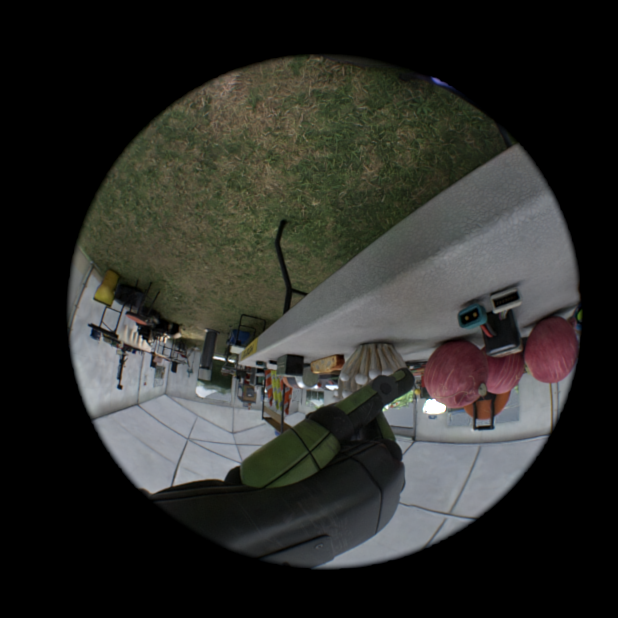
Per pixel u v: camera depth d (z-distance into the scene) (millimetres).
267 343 297
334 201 765
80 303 738
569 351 67
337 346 241
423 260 80
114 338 1151
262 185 671
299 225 898
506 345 96
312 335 195
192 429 3597
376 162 555
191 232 890
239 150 489
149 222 722
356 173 616
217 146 446
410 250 89
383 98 291
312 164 586
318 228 934
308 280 1434
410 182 614
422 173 555
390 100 293
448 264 73
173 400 4853
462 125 286
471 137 315
